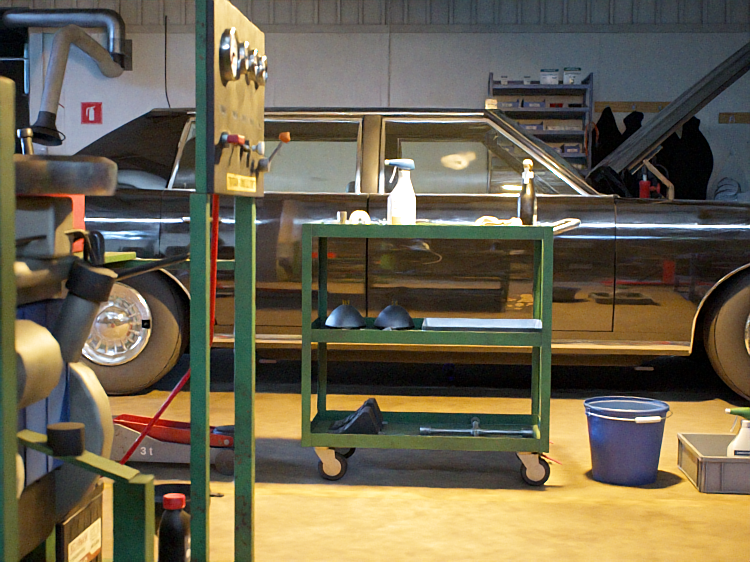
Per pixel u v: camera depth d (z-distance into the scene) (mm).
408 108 5476
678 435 4001
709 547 3060
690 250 5068
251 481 2529
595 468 3812
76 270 1747
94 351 5396
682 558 2960
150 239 5231
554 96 10055
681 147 9782
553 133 9505
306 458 4107
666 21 9962
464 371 6376
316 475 3846
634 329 5141
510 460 4106
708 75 5919
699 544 3087
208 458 2079
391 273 5159
